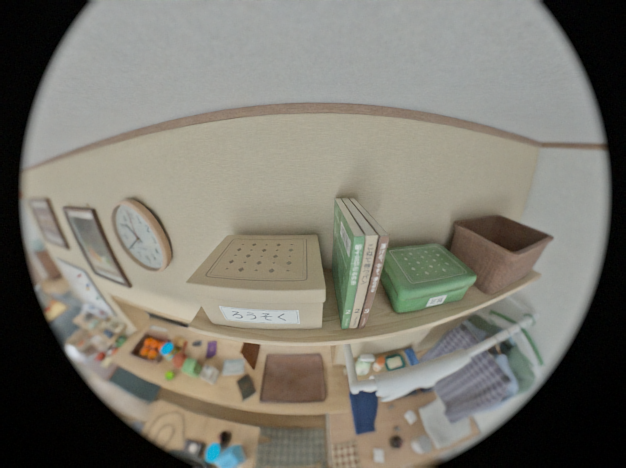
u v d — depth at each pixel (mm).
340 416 510
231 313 233
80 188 344
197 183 360
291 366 671
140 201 369
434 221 411
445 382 399
